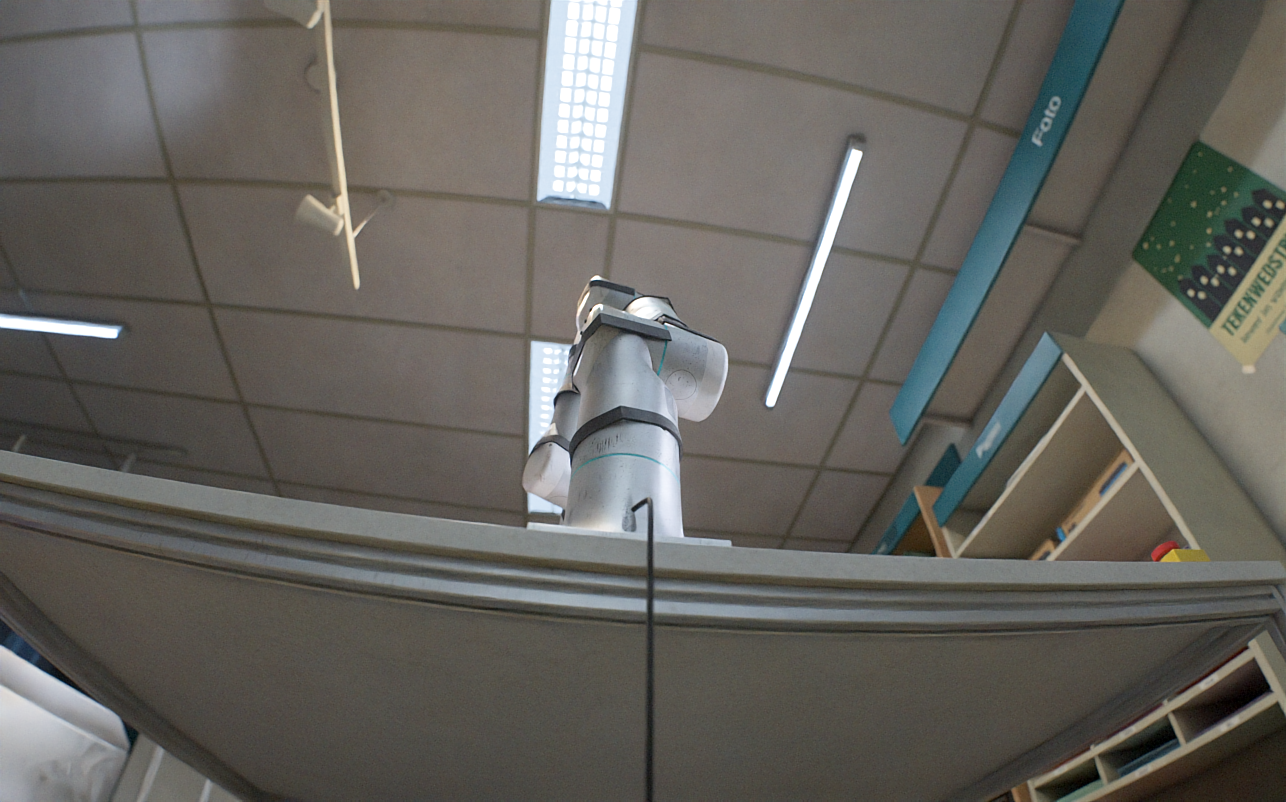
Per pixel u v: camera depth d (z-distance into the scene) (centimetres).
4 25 148.1
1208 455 129.1
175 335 249.0
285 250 223.0
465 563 47.8
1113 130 164.5
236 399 276.6
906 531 240.0
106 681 74.8
